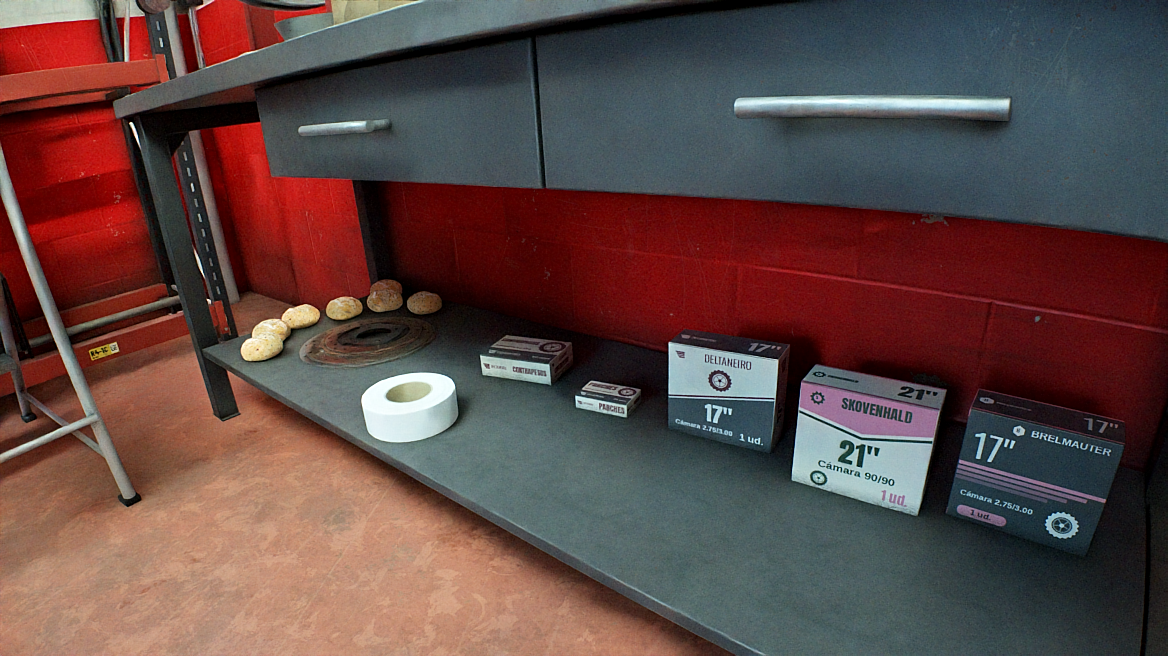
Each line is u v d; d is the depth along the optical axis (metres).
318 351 1.380
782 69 0.388
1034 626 0.554
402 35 0.574
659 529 0.755
